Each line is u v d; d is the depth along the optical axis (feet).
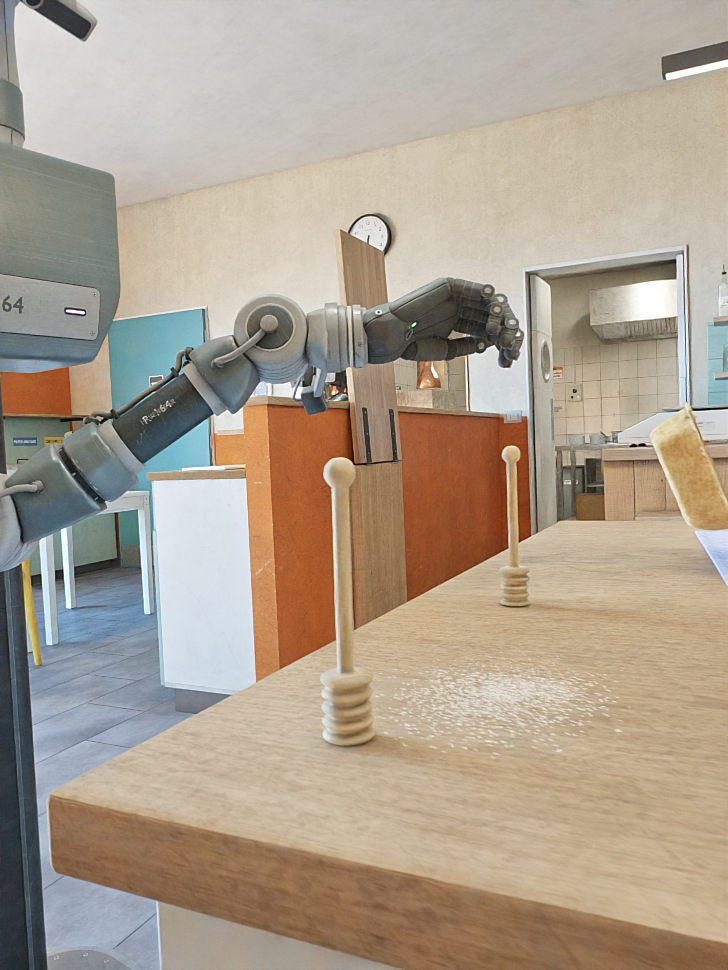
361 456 10.312
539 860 0.689
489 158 16.885
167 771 0.917
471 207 17.124
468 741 0.970
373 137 17.295
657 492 8.515
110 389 21.969
